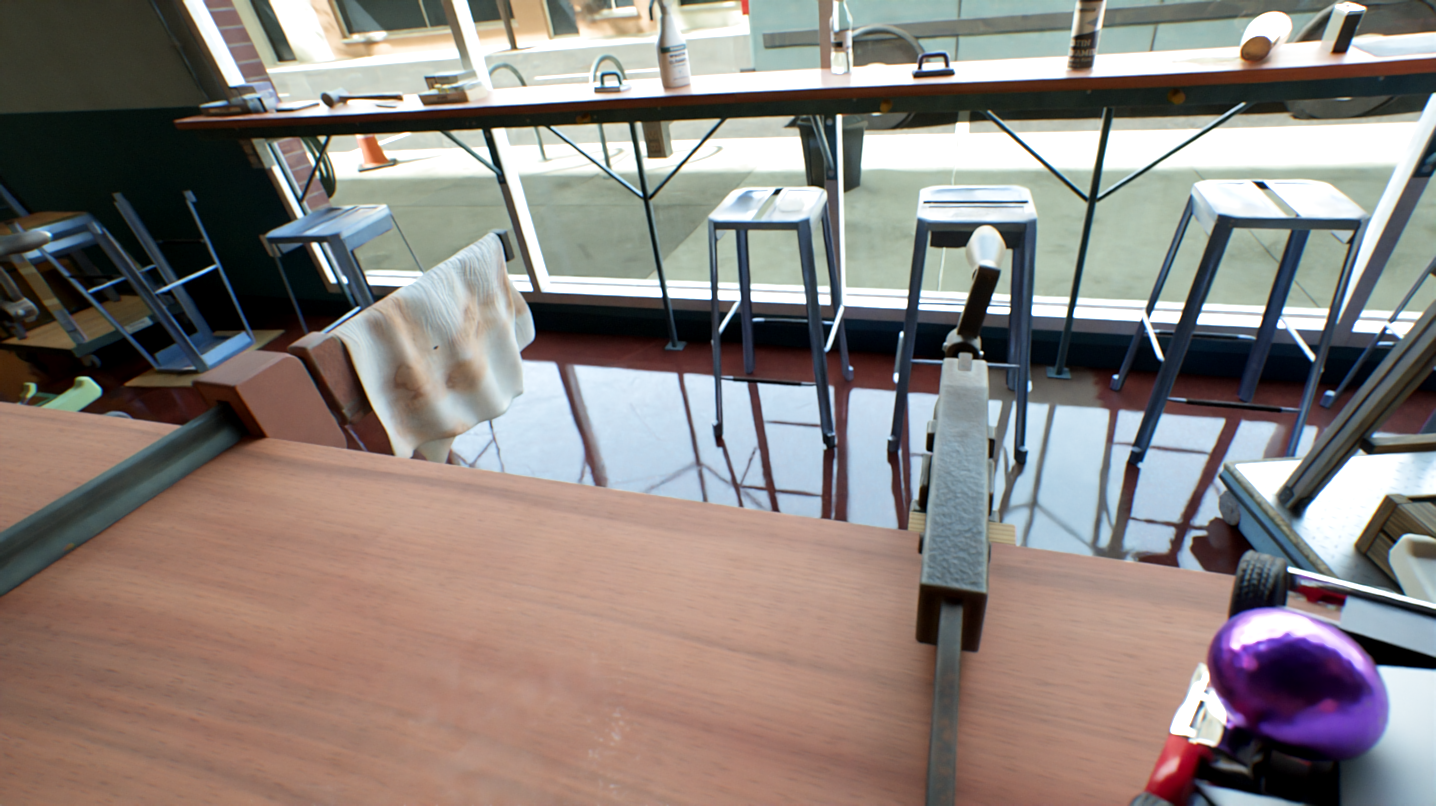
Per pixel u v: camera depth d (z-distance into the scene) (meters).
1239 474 1.632
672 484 2.055
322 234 2.106
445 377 0.774
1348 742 0.178
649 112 1.983
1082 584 0.363
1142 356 2.305
